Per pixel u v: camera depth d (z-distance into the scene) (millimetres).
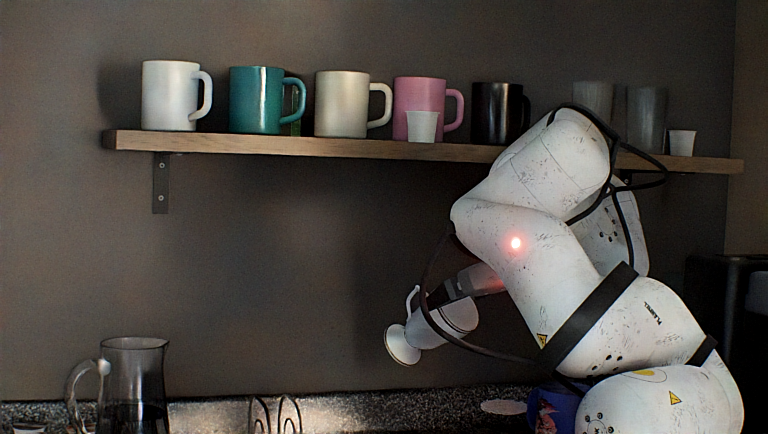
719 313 1549
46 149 1460
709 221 1888
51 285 1480
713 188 1885
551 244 962
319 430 1625
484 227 1003
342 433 1637
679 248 1868
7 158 1441
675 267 1869
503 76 1709
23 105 1443
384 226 1658
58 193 1472
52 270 1479
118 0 1477
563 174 1035
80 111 1473
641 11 1795
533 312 948
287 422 1605
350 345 1655
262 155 1577
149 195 1520
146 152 1513
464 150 1453
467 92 1688
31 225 1462
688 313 969
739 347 1543
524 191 1049
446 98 1676
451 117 1682
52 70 1453
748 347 1550
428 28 1654
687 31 1834
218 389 1584
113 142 1321
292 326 1618
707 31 1850
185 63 1355
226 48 1542
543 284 944
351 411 1641
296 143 1365
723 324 1541
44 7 1440
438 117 1505
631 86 1800
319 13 1588
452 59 1674
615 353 921
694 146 1861
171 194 1532
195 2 1518
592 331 909
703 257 1603
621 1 1779
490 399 1729
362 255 1649
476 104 1542
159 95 1350
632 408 847
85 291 1499
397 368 1688
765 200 1795
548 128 1058
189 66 1360
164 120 1353
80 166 1480
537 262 955
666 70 1824
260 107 1406
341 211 1630
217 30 1534
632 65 1797
